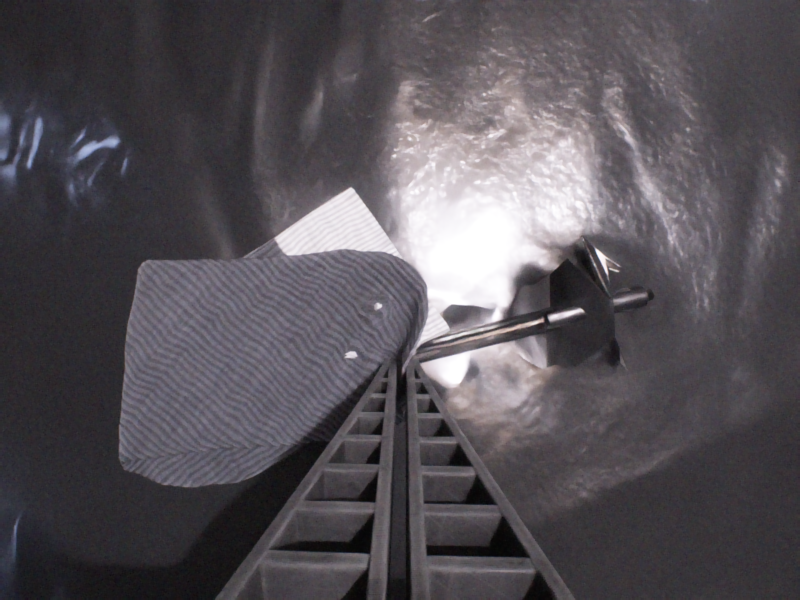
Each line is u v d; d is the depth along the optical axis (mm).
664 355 192
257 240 193
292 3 201
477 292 193
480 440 187
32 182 193
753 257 196
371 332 169
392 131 197
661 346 192
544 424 188
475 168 197
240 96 198
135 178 194
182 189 194
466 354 189
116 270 191
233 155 196
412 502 84
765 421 190
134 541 183
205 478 182
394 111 198
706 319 193
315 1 202
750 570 185
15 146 195
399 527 184
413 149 197
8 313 189
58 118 196
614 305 182
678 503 187
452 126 198
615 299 182
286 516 79
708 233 196
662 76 201
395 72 200
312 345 178
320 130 197
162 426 175
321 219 191
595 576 184
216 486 185
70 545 182
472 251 194
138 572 182
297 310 183
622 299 182
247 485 185
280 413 177
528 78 200
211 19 200
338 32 201
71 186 194
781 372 192
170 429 175
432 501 95
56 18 199
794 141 200
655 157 198
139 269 179
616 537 186
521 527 77
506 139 198
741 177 198
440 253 194
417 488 88
